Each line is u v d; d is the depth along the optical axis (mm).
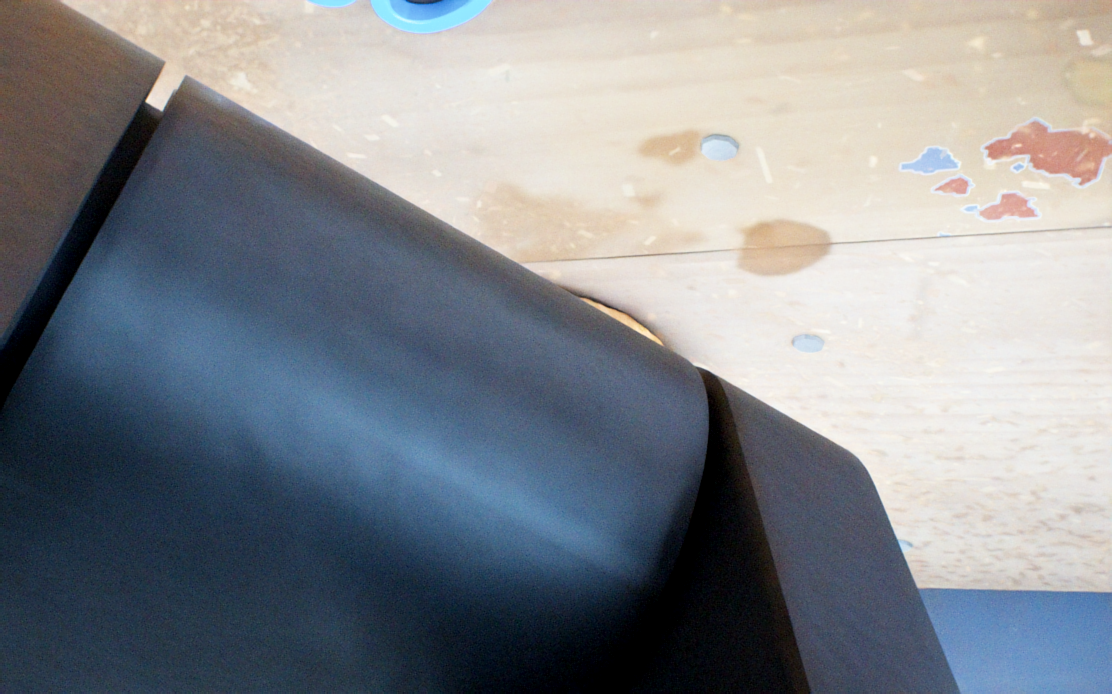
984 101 352
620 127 382
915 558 603
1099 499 529
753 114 369
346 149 409
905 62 344
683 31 346
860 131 368
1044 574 597
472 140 396
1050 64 337
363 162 413
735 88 361
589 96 372
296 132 406
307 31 366
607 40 353
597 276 448
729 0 334
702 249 426
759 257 425
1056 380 461
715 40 347
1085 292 416
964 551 589
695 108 370
